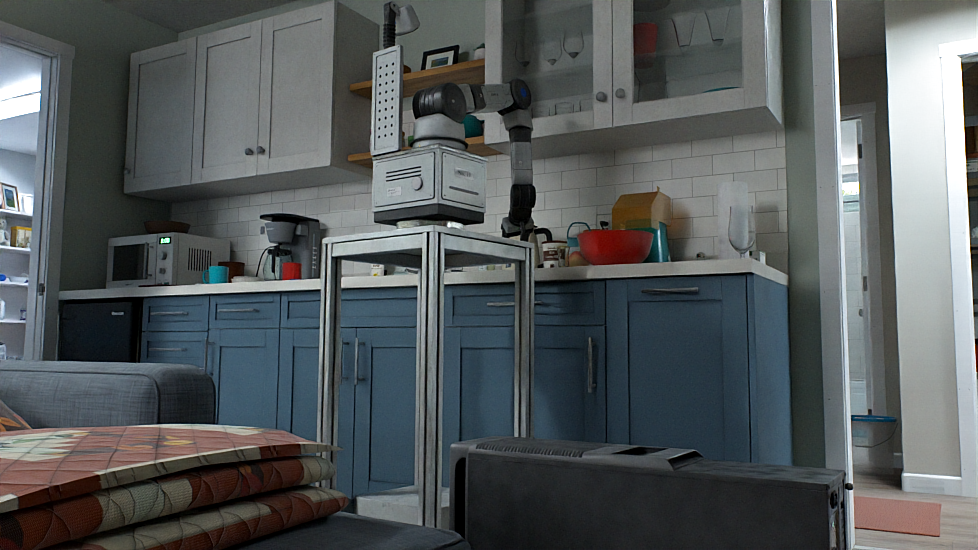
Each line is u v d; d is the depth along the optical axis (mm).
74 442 860
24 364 1552
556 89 3184
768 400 2404
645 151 3106
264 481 873
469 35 3560
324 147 3490
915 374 3805
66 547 672
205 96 3897
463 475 1371
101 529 687
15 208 7065
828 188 2763
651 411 2415
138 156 4108
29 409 1478
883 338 4620
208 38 3916
